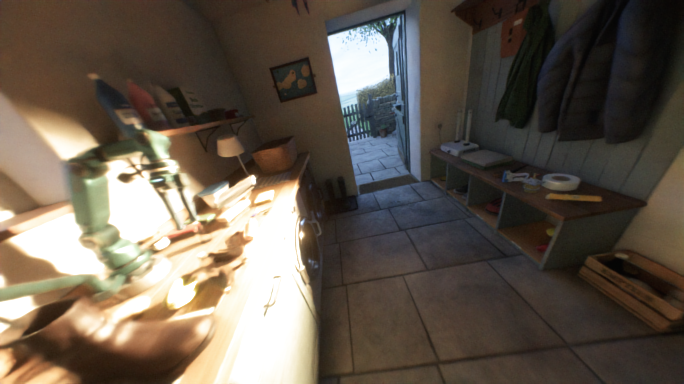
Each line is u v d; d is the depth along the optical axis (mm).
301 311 894
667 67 813
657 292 967
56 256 569
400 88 2561
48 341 303
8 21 576
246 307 461
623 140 905
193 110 1068
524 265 1258
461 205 1947
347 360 1028
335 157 2400
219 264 631
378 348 1043
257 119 2158
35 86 601
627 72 787
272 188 1173
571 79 1014
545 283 1134
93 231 521
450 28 1810
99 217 517
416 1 1761
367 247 1739
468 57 1907
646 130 904
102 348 335
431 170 2425
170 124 964
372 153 4285
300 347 798
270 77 1965
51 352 311
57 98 644
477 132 1988
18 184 668
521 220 1463
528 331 959
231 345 389
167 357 348
